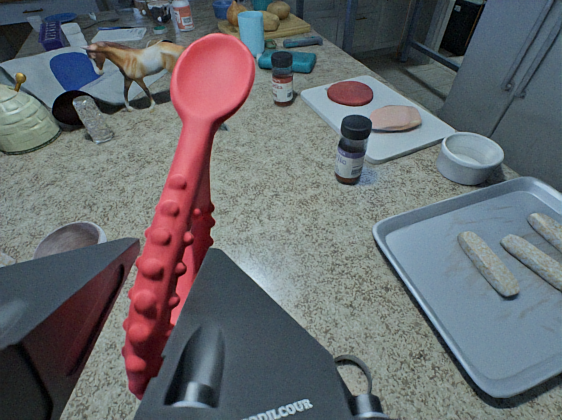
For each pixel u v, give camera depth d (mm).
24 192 480
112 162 528
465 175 455
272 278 365
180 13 971
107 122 621
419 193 460
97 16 1165
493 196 445
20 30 2341
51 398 58
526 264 362
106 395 283
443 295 342
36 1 2019
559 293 341
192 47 113
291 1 2377
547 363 285
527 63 1415
